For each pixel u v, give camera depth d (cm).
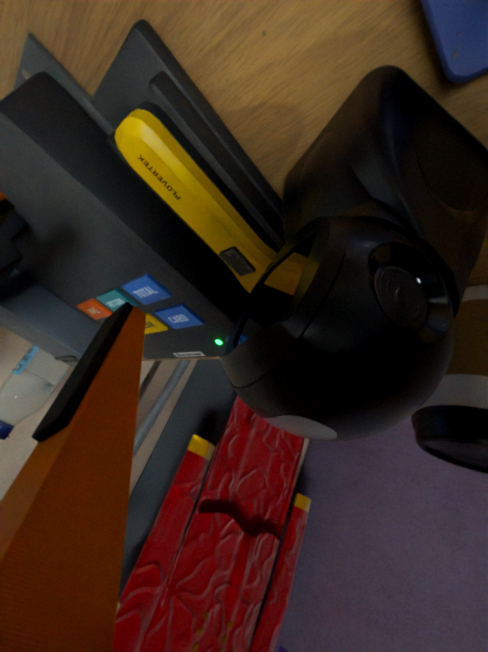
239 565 92.8
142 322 7.6
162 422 98.1
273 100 17.8
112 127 22.1
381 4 13.4
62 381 81.6
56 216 25.9
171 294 28.9
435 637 84.6
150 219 24.7
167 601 79.5
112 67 18.6
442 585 89.0
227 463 99.4
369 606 96.3
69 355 45.3
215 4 15.4
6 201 6.4
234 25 15.8
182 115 17.9
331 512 118.1
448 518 96.0
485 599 82.8
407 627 88.8
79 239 27.5
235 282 29.7
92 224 24.8
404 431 117.9
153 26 17.2
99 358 6.3
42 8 18.8
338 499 119.2
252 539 95.7
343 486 120.7
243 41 16.2
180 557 82.8
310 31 14.9
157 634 77.2
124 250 26.1
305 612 105.7
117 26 17.9
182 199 21.0
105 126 23.0
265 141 19.9
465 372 18.3
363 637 93.4
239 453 102.5
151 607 76.0
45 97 20.7
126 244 25.3
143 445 93.6
